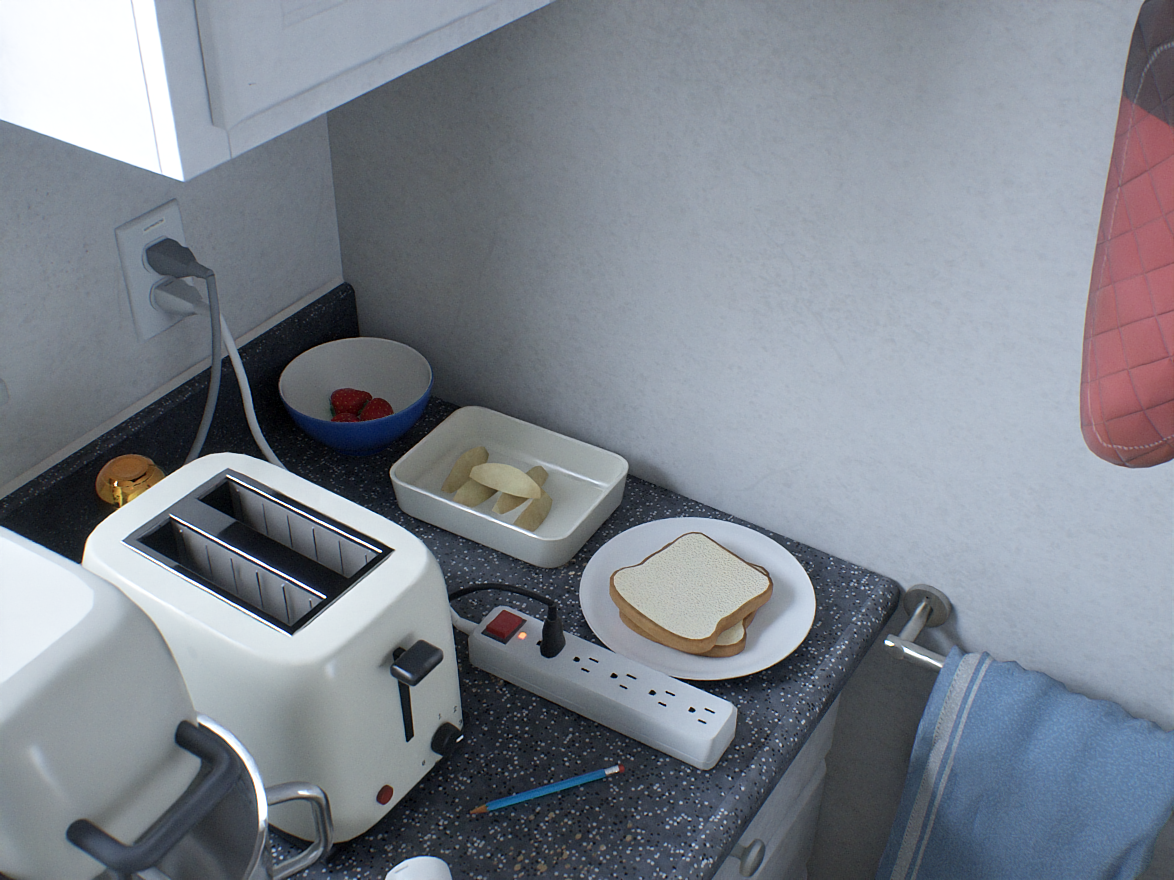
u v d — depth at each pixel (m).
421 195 1.292
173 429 1.245
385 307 1.401
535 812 0.995
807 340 1.131
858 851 1.423
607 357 1.265
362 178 1.324
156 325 1.203
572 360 1.292
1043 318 1.002
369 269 1.385
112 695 0.651
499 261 1.279
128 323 1.182
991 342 1.037
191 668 0.908
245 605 0.897
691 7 1.033
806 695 1.090
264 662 0.863
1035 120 0.931
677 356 1.218
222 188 1.223
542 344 1.303
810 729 1.087
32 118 0.830
